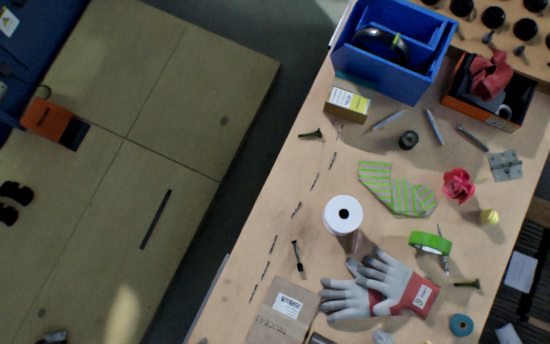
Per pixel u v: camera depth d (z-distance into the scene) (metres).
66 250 2.160
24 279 2.135
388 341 1.316
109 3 2.409
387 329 1.358
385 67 1.342
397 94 1.459
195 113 2.286
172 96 2.305
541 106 1.489
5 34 2.068
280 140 2.390
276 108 2.425
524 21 1.450
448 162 1.455
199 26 2.521
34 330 2.090
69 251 2.158
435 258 1.397
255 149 2.382
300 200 1.436
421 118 1.485
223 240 2.292
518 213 1.422
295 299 1.372
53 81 2.326
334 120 1.486
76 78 2.328
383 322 1.362
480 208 1.426
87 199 2.206
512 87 1.486
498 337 1.952
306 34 2.506
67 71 2.336
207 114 2.285
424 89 1.358
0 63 2.129
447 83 1.507
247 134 2.332
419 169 1.452
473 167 1.452
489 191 1.436
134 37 2.369
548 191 2.120
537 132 1.472
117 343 2.076
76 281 2.131
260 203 1.435
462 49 1.457
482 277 1.385
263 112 2.421
